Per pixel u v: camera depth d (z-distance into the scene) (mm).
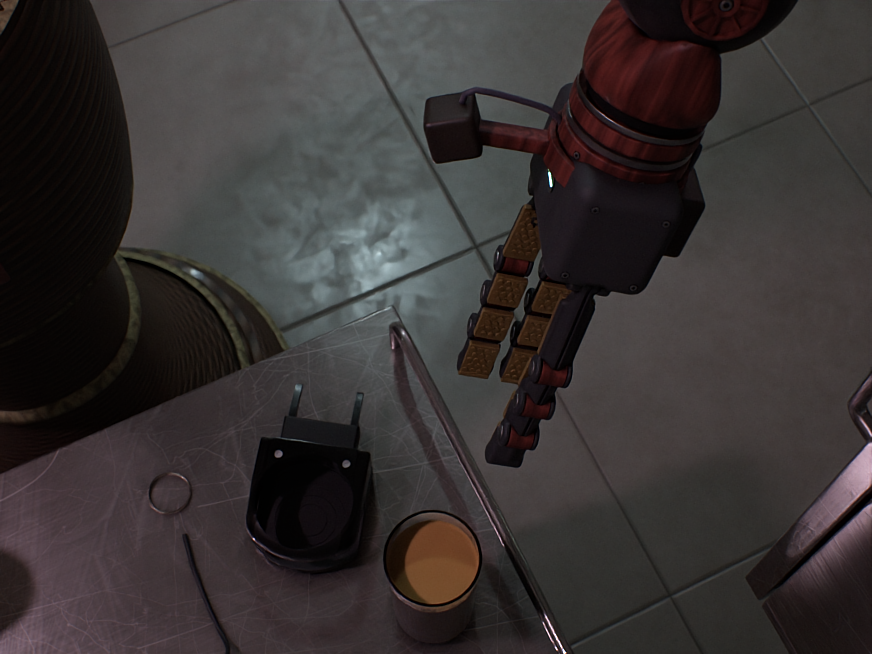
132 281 1453
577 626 1770
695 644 1761
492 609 929
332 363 1006
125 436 982
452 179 2056
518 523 1829
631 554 1811
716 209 2033
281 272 1989
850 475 624
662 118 557
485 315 724
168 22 2179
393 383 999
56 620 926
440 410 938
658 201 582
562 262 600
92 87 996
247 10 2189
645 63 541
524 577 889
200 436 982
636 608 1780
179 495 963
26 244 1000
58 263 1056
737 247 2006
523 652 917
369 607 930
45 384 1350
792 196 2043
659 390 1910
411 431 984
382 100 2116
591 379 1917
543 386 659
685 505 1839
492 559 944
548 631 876
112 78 1060
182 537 950
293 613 928
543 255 613
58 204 1001
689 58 533
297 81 2131
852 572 669
